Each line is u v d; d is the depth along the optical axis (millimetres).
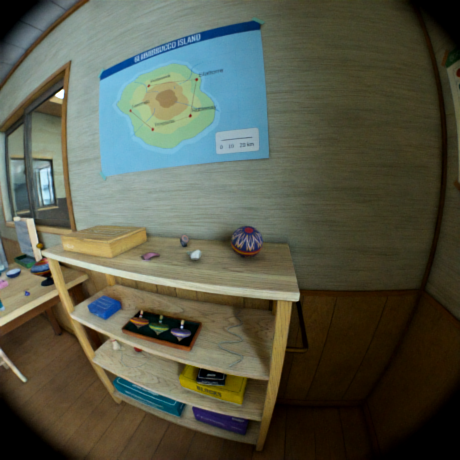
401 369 475
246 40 468
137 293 760
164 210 669
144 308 657
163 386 559
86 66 627
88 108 667
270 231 587
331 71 434
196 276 376
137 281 784
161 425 633
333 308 583
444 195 403
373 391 599
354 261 537
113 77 605
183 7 476
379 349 567
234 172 575
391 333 543
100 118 659
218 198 607
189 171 612
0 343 809
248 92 508
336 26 387
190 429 629
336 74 432
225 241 617
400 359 502
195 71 529
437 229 431
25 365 740
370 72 402
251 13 438
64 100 687
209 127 561
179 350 468
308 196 534
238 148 553
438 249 429
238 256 481
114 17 540
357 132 458
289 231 571
